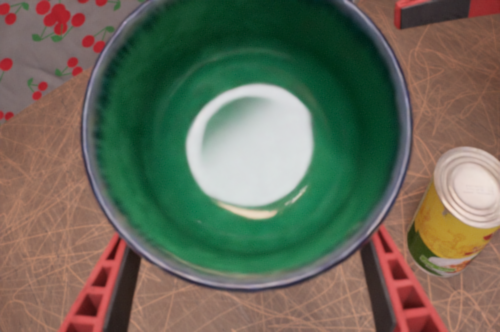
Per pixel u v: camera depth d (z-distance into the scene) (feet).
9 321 1.165
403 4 0.526
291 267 0.359
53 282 1.245
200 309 1.157
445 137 1.416
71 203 1.426
